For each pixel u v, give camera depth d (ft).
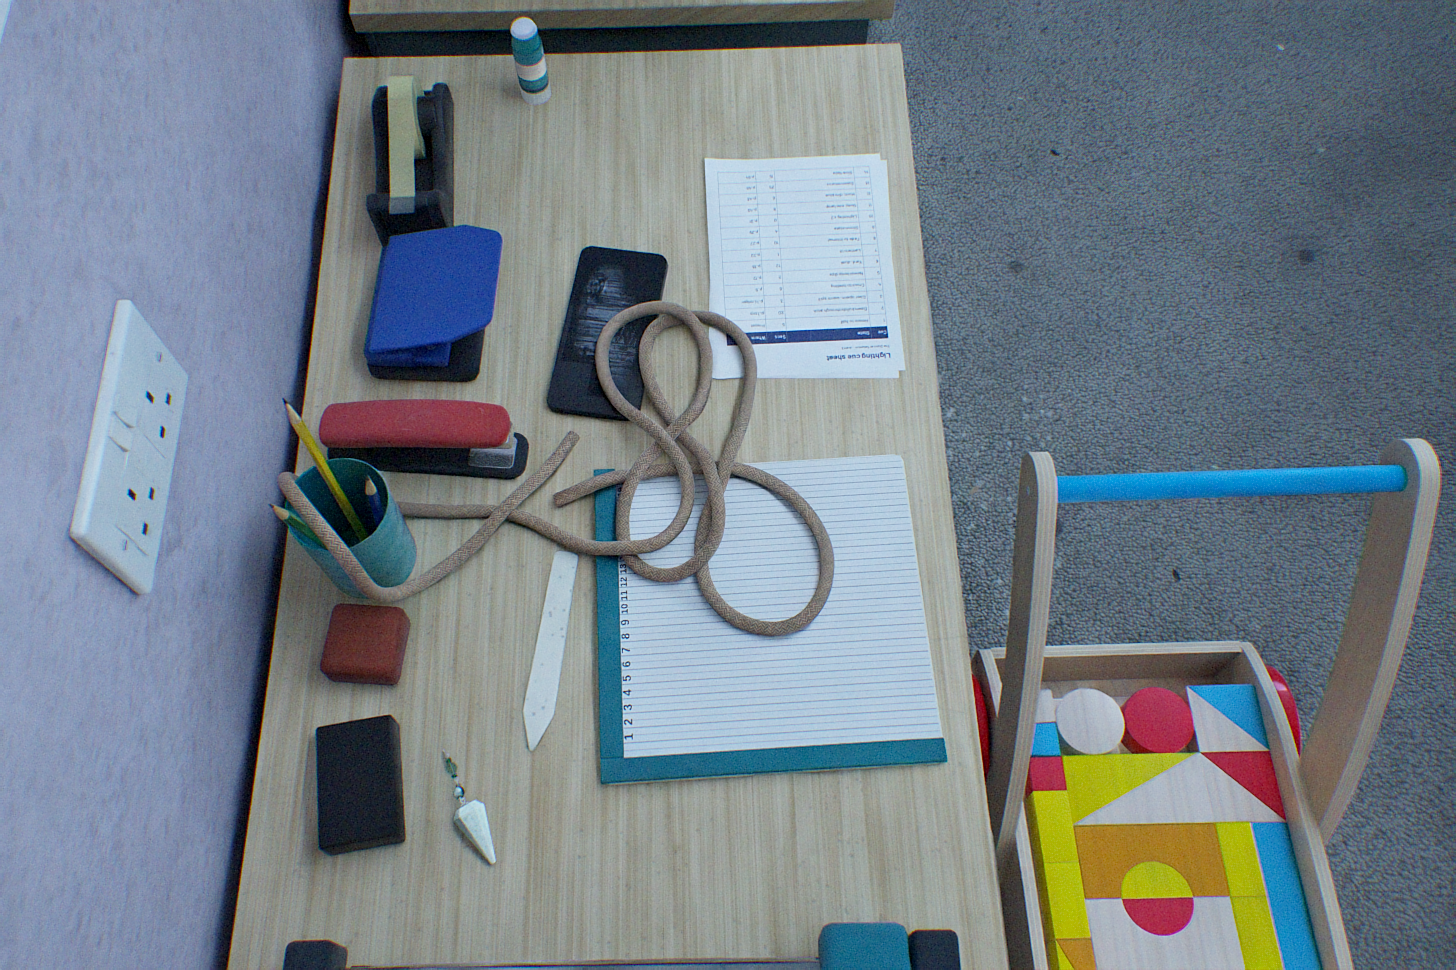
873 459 3.187
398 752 2.874
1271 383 6.068
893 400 3.280
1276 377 6.082
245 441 3.071
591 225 3.520
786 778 2.874
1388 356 6.123
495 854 2.811
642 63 3.762
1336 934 4.468
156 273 2.621
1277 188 6.540
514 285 3.439
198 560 2.780
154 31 2.665
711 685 2.946
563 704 2.950
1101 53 6.929
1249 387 6.061
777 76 3.736
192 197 2.816
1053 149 6.665
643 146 3.634
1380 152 6.624
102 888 2.340
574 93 3.716
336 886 2.788
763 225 3.506
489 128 3.665
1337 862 5.155
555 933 2.742
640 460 3.118
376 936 2.744
